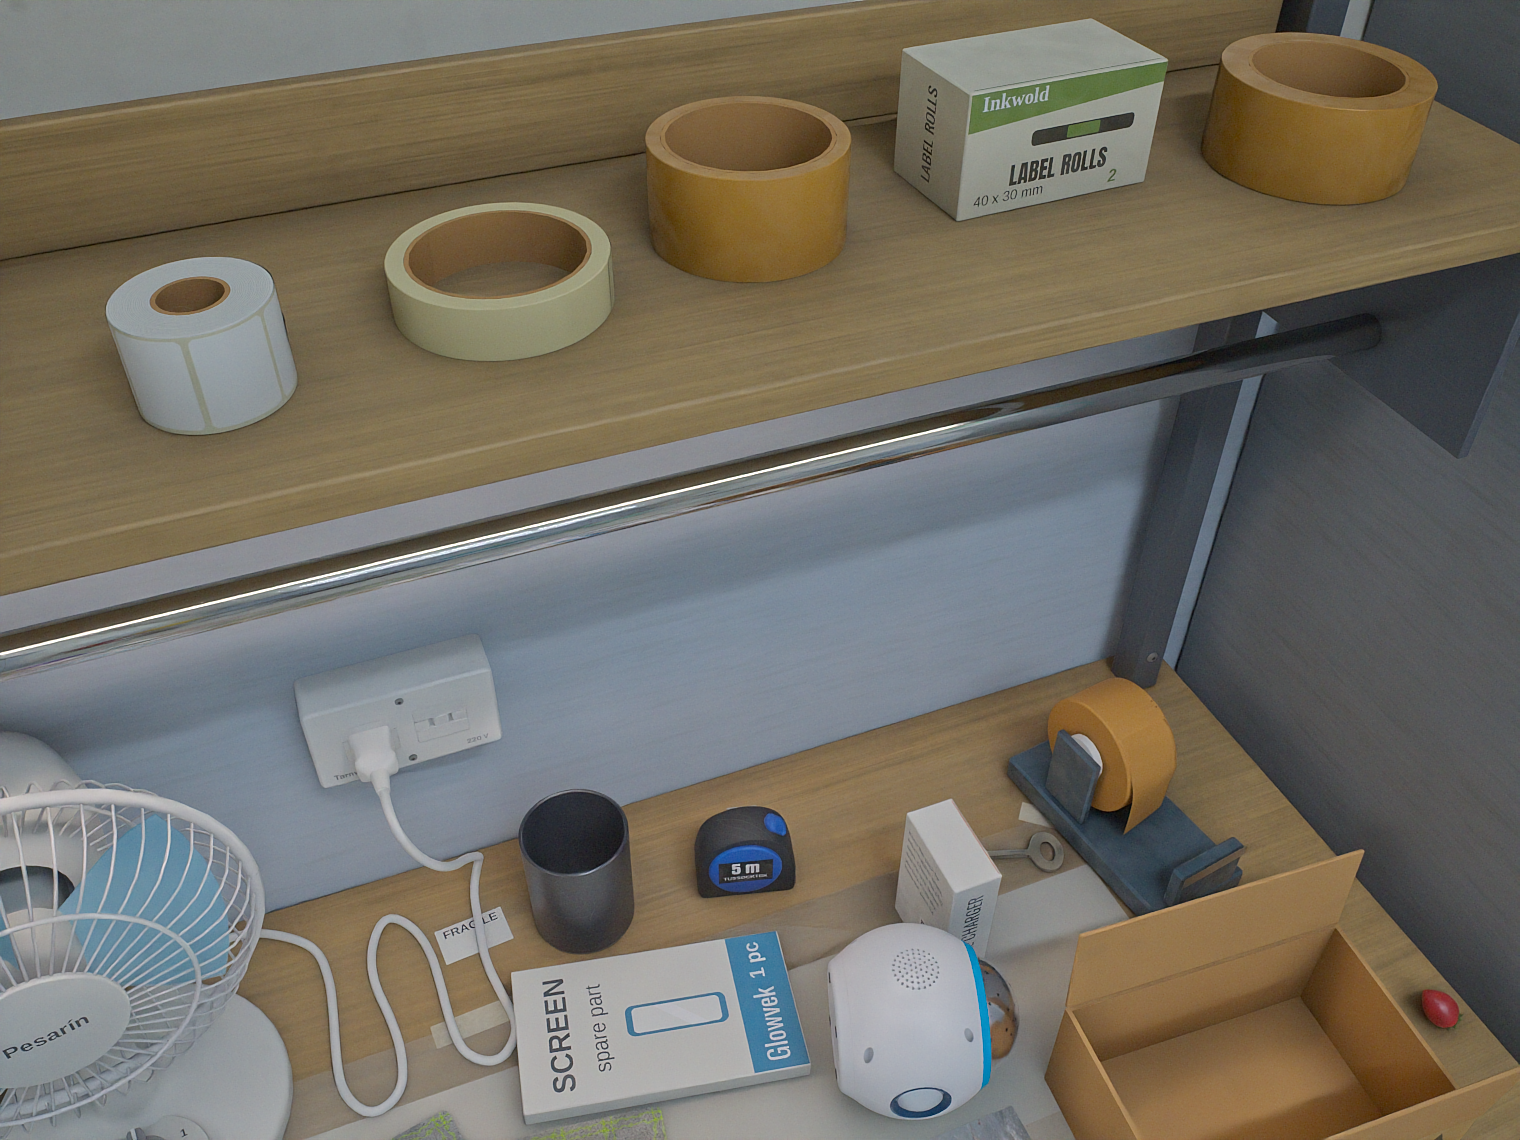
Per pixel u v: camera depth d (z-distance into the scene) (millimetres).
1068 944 956
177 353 472
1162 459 1044
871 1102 812
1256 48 675
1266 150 644
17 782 707
